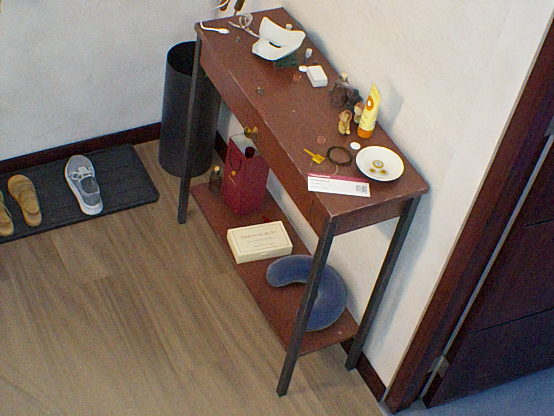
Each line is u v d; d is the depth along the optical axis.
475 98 2.038
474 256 2.245
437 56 2.121
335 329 2.757
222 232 2.947
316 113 2.394
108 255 3.049
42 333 2.799
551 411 2.894
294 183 2.310
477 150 2.083
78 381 2.706
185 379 2.774
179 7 3.047
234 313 2.971
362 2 2.339
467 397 2.886
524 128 1.933
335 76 2.512
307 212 2.288
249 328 2.940
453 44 2.055
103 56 3.043
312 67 2.484
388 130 2.395
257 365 2.850
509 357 2.777
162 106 3.210
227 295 3.016
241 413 2.724
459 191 2.187
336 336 2.740
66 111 3.141
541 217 2.187
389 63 2.307
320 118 2.383
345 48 2.474
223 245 2.919
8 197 3.144
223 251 3.139
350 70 2.482
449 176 2.207
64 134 3.216
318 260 2.294
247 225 2.984
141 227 3.154
